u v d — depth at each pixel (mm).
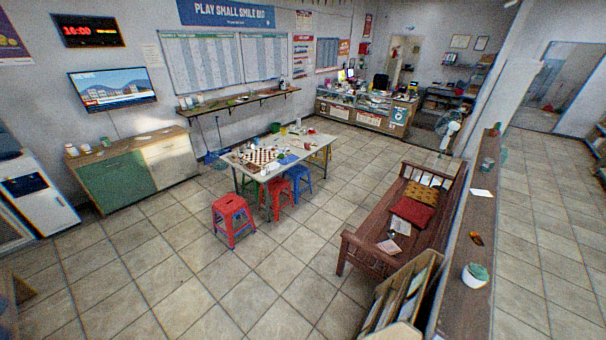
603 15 4477
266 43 4137
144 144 2794
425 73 6830
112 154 2557
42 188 2245
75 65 2358
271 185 2698
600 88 4870
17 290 1831
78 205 2800
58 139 2457
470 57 6018
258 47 4032
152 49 2828
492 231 1203
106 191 2632
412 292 1290
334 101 5679
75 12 2229
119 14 2481
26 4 1992
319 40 5299
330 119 6028
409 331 984
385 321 1318
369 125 5331
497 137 2334
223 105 3639
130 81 2668
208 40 3309
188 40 3100
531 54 5301
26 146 2292
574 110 5236
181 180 3341
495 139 2286
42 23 2096
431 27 6281
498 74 3543
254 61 4072
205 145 3918
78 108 2493
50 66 2227
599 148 4681
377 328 1390
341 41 6013
